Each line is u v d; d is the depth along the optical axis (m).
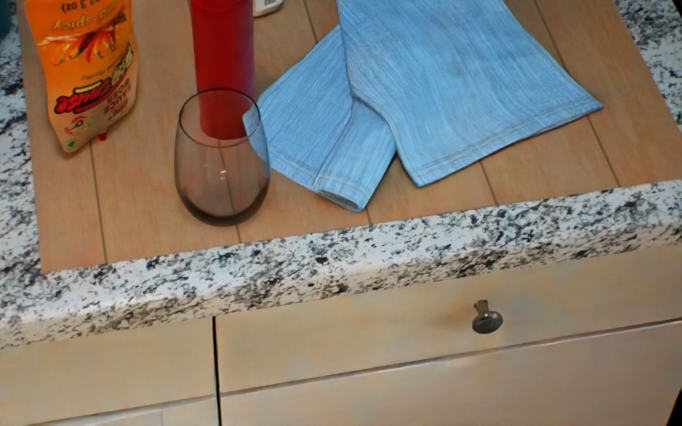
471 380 1.451
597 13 1.434
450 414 1.493
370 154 1.259
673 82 1.372
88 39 1.165
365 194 1.238
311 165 1.280
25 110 1.322
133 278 1.194
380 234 1.234
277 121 1.310
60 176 1.267
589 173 1.287
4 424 1.331
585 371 1.486
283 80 1.348
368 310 1.317
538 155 1.301
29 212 1.239
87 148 1.290
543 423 1.551
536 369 1.462
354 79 1.331
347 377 1.397
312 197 1.259
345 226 1.237
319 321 1.314
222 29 1.193
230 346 1.314
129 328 1.202
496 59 1.372
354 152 1.259
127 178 1.267
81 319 1.179
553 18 1.427
